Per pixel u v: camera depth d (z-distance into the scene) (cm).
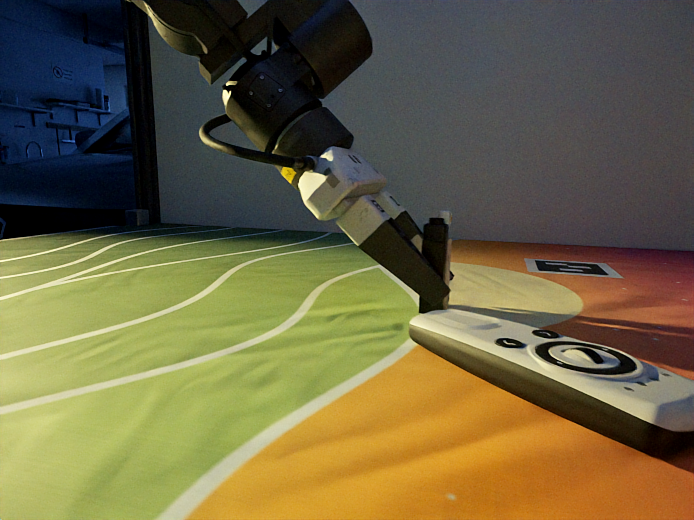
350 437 18.8
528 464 17.3
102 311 34.8
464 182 75.1
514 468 17.1
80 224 143.1
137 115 86.8
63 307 35.6
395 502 15.2
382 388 23.1
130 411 20.6
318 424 19.7
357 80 77.1
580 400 19.4
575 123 69.5
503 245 70.8
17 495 15.4
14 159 222.9
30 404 21.1
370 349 28.1
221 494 15.4
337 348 28.2
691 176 66.7
